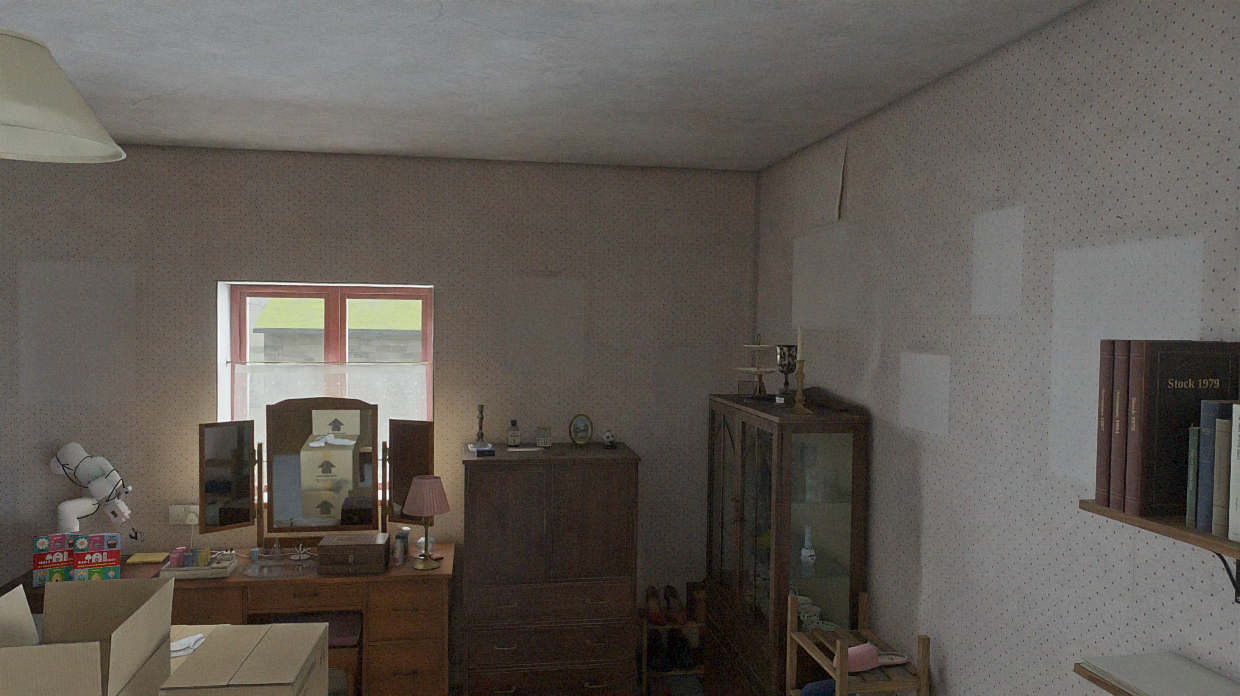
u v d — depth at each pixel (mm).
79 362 3932
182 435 4017
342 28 2301
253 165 4025
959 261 2588
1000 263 2385
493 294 4231
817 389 3559
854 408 3210
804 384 3801
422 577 3691
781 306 4094
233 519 3890
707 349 4422
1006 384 2354
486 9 2144
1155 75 1844
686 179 4371
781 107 3092
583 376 4320
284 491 3998
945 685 2647
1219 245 1682
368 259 4127
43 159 1492
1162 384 1598
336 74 2743
